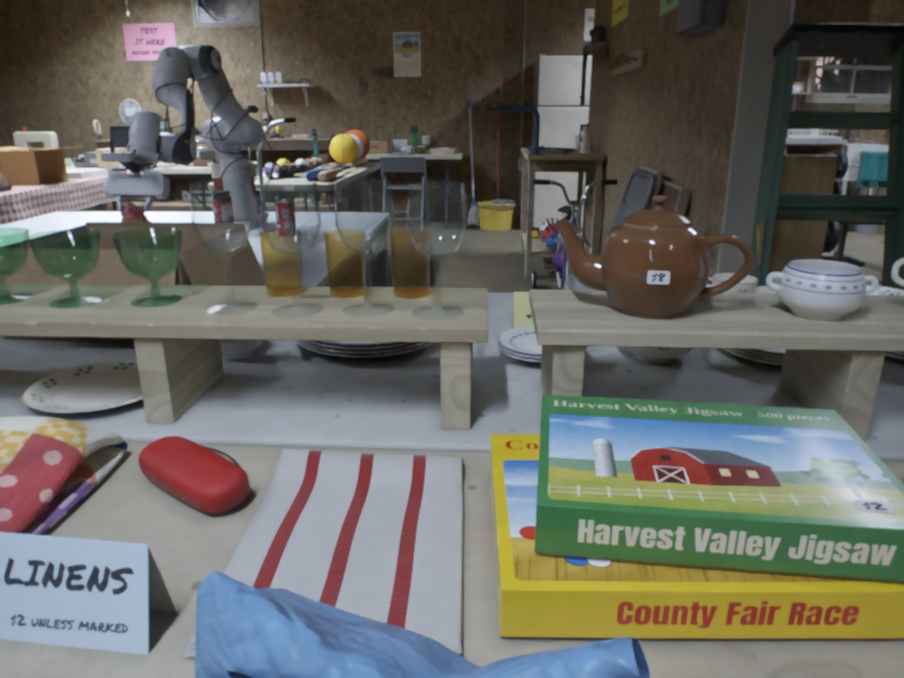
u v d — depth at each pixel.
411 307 0.907
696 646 0.515
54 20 7.105
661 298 0.826
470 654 0.508
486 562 0.614
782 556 0.509
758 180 2.201
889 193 2.076
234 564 0.598
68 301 0.939
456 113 7.187
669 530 0.516
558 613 0.511
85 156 5.279
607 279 0.859
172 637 0.523
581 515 0.523
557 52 6.939
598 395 0.979
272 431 0.868
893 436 0.850
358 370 1.075
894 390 0.993
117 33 7.115
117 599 0.506
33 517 0.637
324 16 6.953
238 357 1.123
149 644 0.516
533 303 0.926
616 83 4.276
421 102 7.172
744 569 0.522
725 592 0.502
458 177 7.399
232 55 7.124
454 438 0.850
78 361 1.114
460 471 0.746
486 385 1.015
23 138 5.302
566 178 6.628
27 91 7.357
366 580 0.581
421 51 7.010
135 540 0.644
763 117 2.139
